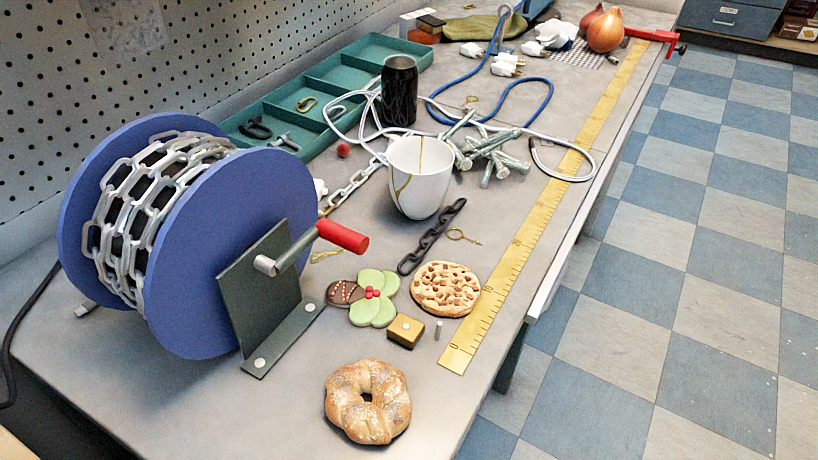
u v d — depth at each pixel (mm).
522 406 1422
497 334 584
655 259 1852
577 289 1742
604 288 1747
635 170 2257
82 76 655
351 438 480
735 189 2163
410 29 1181
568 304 1693
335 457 479
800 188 2173
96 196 466
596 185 813
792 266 1835
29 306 601
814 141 2445
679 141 2435
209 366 549
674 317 1659
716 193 2142
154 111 767
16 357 556
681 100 2731
